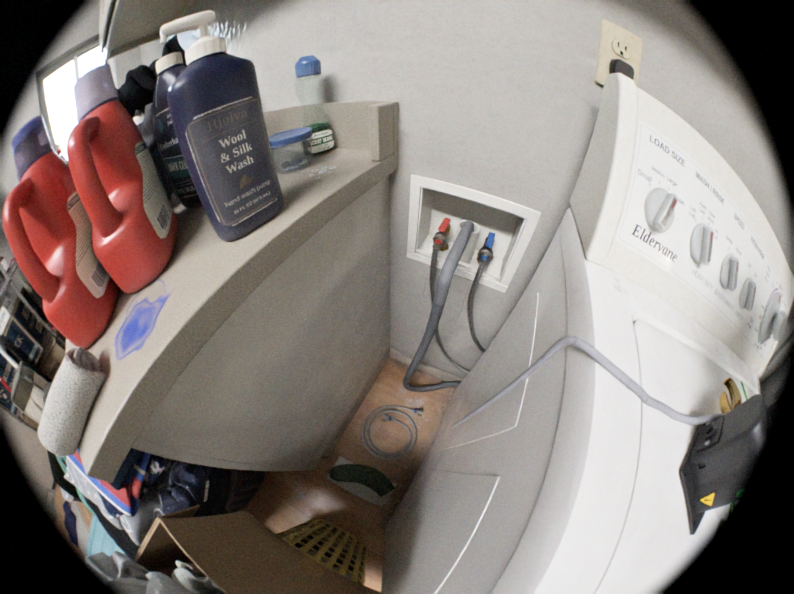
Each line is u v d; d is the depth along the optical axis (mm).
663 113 86
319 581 159
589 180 209
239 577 88
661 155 111
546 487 98
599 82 158
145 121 192
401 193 487
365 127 391
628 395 99
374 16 233
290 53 331
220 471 364
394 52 278
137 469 152
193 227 267
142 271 174
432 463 550
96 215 103
